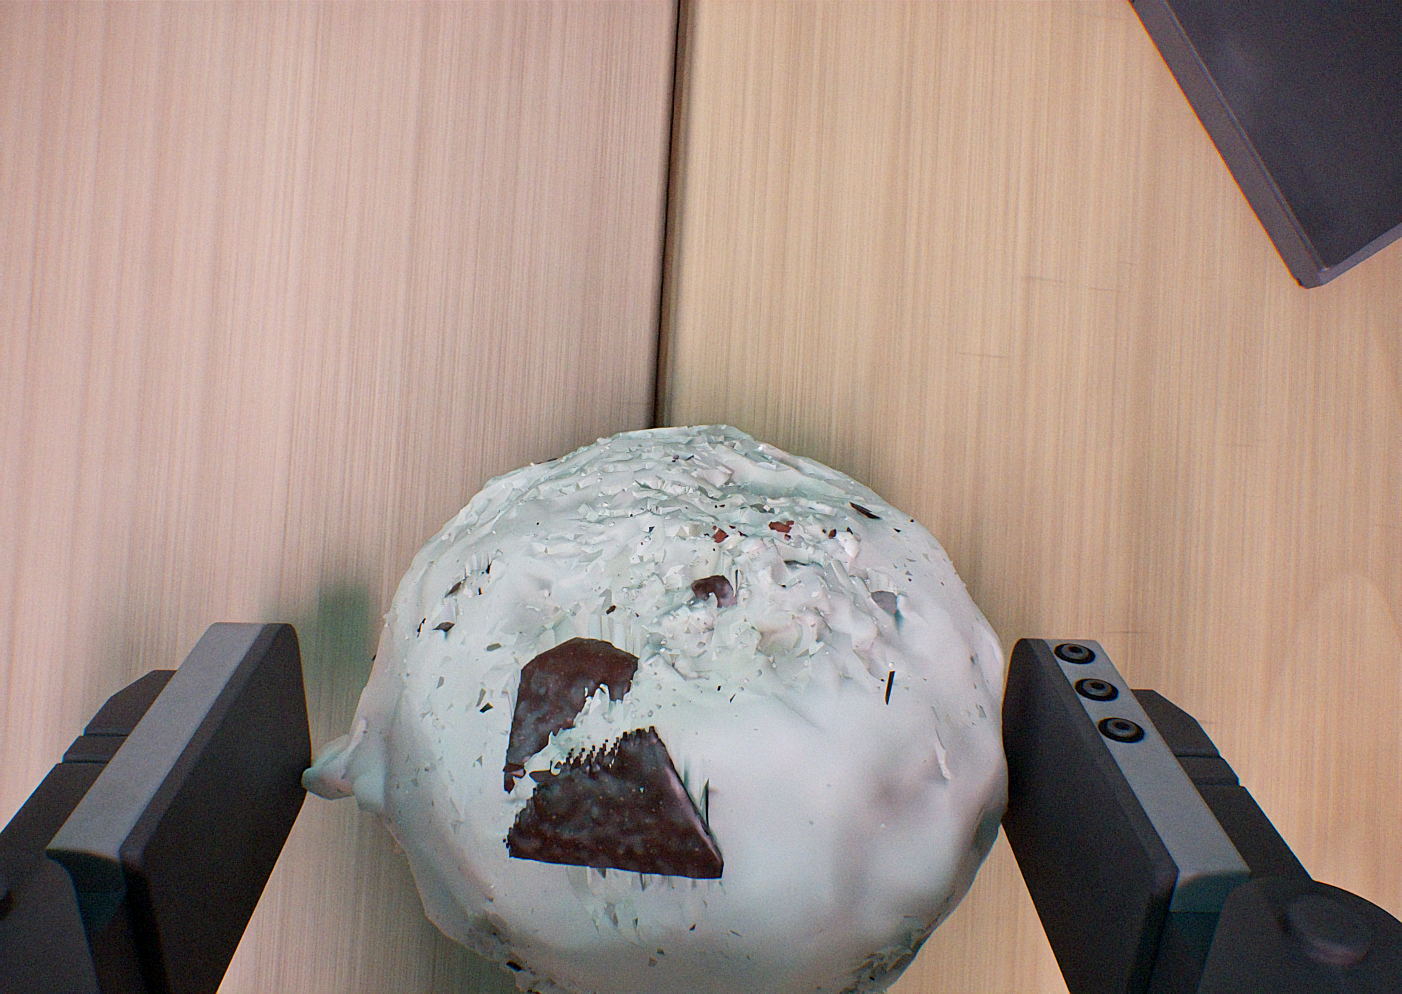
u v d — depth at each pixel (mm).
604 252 158
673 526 102
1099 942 96
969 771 102
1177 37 172
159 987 90
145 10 147
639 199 160
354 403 151
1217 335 178
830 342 165
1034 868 112
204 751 96
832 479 121
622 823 95
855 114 167
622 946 99
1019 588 170
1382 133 178
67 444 143
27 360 143
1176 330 176
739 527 103
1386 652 183
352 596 150
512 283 156
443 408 153
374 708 119
